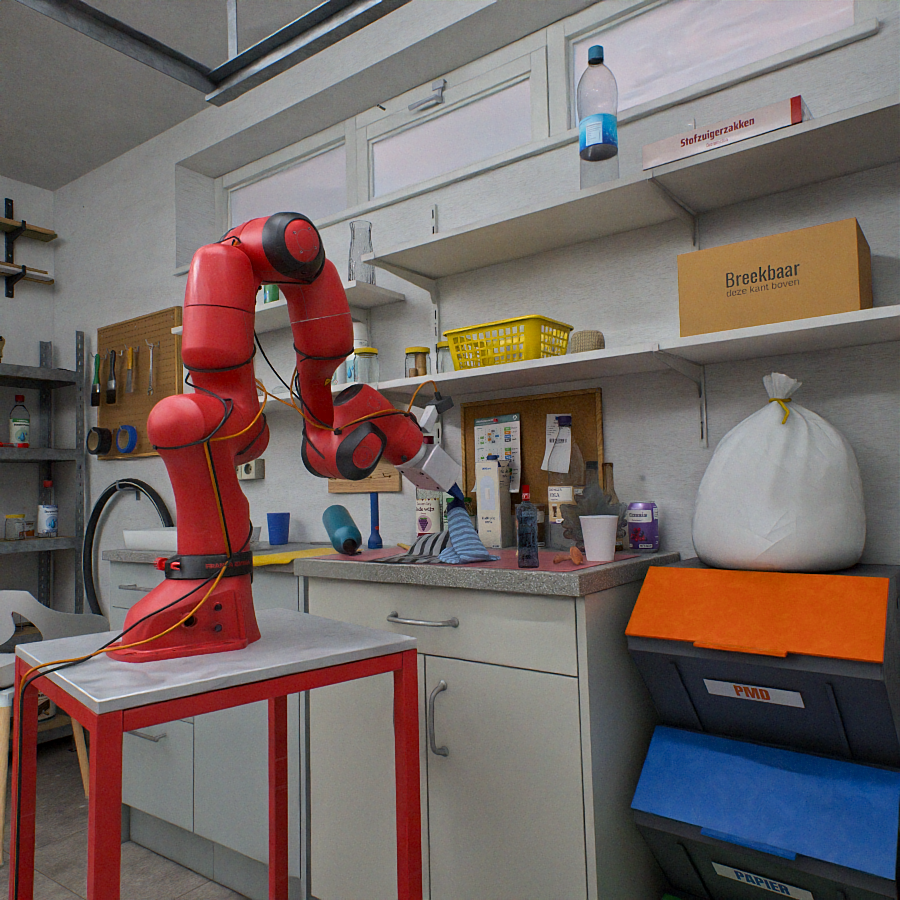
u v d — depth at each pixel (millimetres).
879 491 1434
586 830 1287
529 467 1899
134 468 3063
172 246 2938
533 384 1862
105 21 1508
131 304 3112
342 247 2354
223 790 1947
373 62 2292
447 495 2069
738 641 1200
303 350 1324
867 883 1090
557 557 1428
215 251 1159
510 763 1381
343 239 2352
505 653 1394
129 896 2006
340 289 1319
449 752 1468
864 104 1231
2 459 3295
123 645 1096
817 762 1231
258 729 1870
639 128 1754
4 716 2315
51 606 3441
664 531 1687
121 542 3106
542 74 2126
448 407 1511
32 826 1176
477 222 1700
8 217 3377
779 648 1160
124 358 3091
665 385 1695
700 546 1391
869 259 1408
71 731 3148
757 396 1573
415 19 2192
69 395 3413
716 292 1387
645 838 1327
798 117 1288
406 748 1124
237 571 1143
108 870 850
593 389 1790
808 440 1310
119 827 859
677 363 1526
